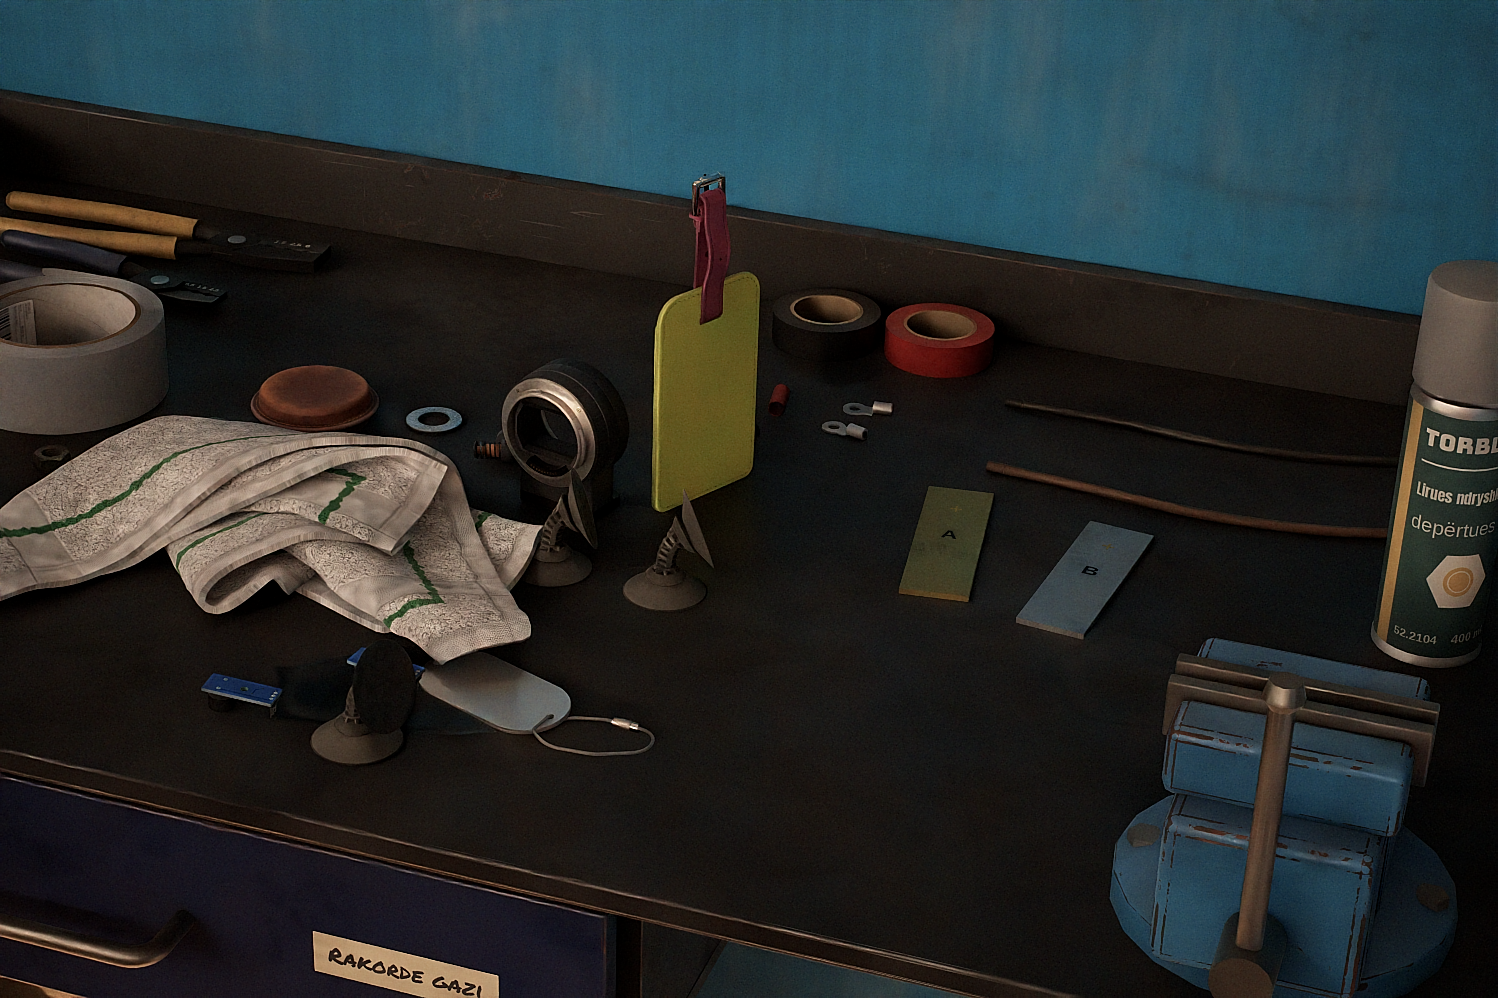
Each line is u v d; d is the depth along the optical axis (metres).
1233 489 1.492
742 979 1.952
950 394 1.581
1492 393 1.272
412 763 1.236
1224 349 1.607
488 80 1.712
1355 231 1.578
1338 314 1.575
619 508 1.450
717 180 1.389
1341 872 1.043
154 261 1.707
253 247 1.701
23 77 1.820
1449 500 1.298
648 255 1.700
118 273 1.672
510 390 1.422
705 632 1.343
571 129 1.708
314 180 1.753
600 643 1.331
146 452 1.415
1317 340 1.586
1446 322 1.265
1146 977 1.120
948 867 1.181
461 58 1.712
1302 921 1.058
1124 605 1.380
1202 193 1.597
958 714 1.287
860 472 1.494
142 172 1.792
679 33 1.658
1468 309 1.256
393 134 1.750
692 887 1.162
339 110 1.755
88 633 1.323
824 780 1.235
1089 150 1.608
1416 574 1.320
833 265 1.663
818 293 1.652
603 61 1.682
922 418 1.554
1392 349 1.574
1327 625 1.369
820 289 1.657
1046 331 1.637
